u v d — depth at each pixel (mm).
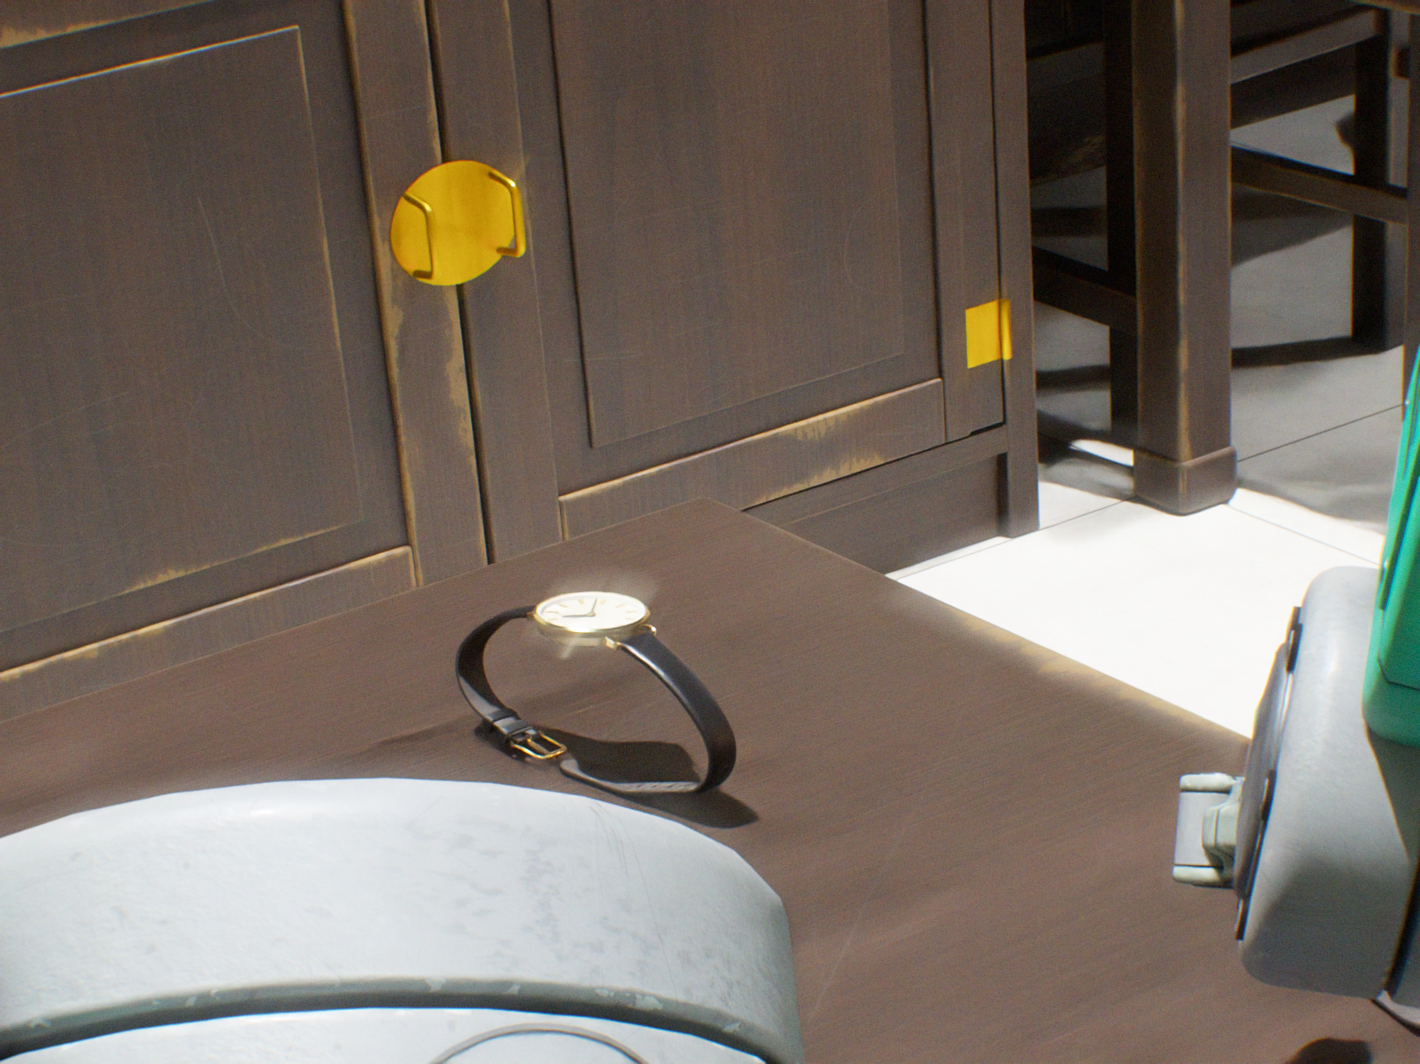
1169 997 848
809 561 1071
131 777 971
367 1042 275
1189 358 2767
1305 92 3679
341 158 2339
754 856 917
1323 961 552
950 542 2784
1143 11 2658
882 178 2594
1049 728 970
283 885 280
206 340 2329
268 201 2316
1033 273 2876
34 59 2192
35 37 2181
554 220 2451
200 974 278
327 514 2431
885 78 2562
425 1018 277
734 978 295
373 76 2324
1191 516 2826
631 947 287
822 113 2542
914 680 999
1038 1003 849
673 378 2554
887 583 1055
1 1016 283
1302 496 2849
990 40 2612
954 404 2711
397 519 2469
